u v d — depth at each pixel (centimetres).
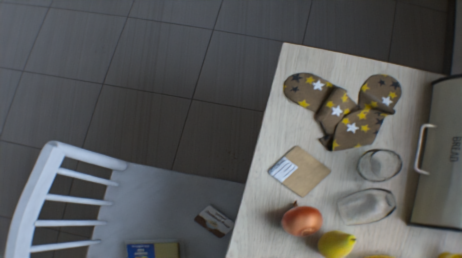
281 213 97.3
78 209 169.8
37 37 182.3
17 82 178.8
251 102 177.4
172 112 176.6
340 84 102.4
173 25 183.1
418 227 96.6
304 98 101.2
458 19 174.5
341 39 182.2
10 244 82.3
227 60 180.4
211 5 184.7
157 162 173.1
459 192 85.8
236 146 174.4
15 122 175.7
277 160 99.3
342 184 98.4
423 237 96.2
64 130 175.2
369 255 95.6
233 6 184.6
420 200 94.3
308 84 101.9
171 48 181.2
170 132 175.2
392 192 98.1
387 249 95.8
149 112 176.6
